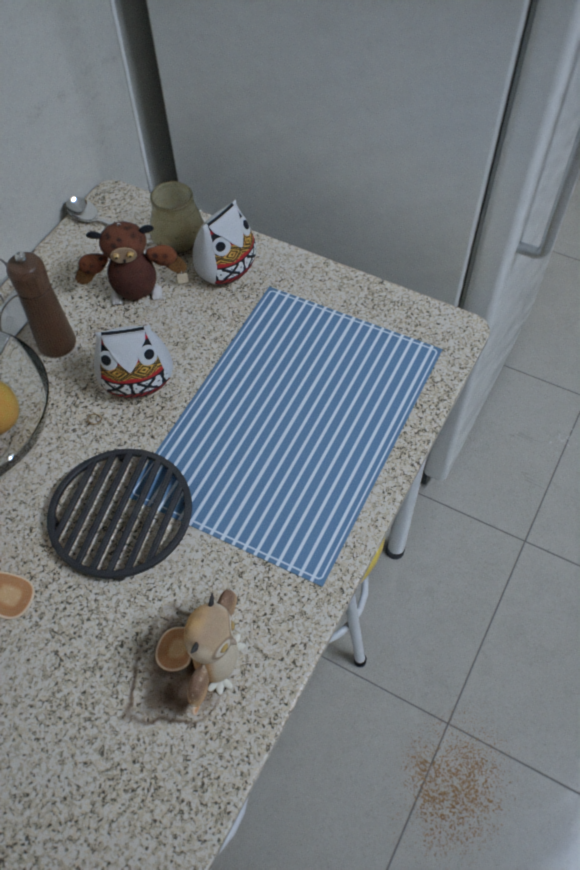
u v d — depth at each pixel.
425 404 1.089
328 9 1.040
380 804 1.517
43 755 0.854
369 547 0.976
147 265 1.148
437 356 1.131
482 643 1.679
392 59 1.050
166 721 0.870
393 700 1.619
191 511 0.989
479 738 1.577
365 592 1.558
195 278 1.223
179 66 1.240
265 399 1.096
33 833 0.815
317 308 1.183
